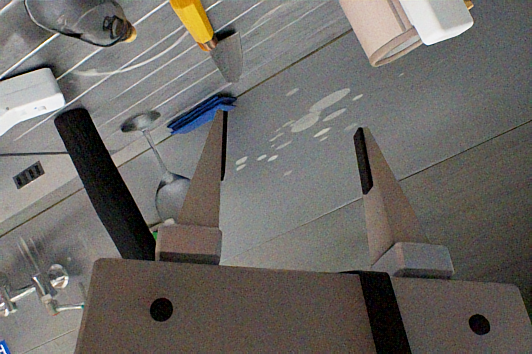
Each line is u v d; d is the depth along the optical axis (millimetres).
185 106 754
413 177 794
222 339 114
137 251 529
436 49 731
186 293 119
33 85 402
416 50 740
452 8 367
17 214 914
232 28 532
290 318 120
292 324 119
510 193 752
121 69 493
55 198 938
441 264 150
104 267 118
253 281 124
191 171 882
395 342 117
